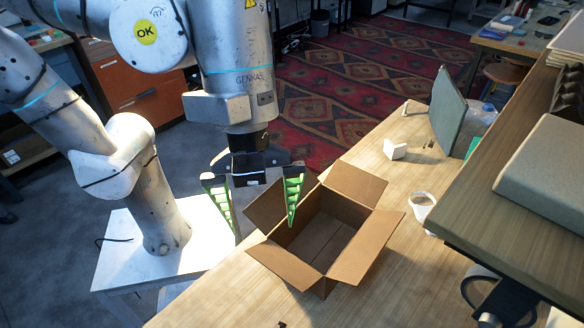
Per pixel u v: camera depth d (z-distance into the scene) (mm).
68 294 1626
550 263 282
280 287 692
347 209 768
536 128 383
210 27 367
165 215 896
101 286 895
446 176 928
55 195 2160
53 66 1943
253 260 743
